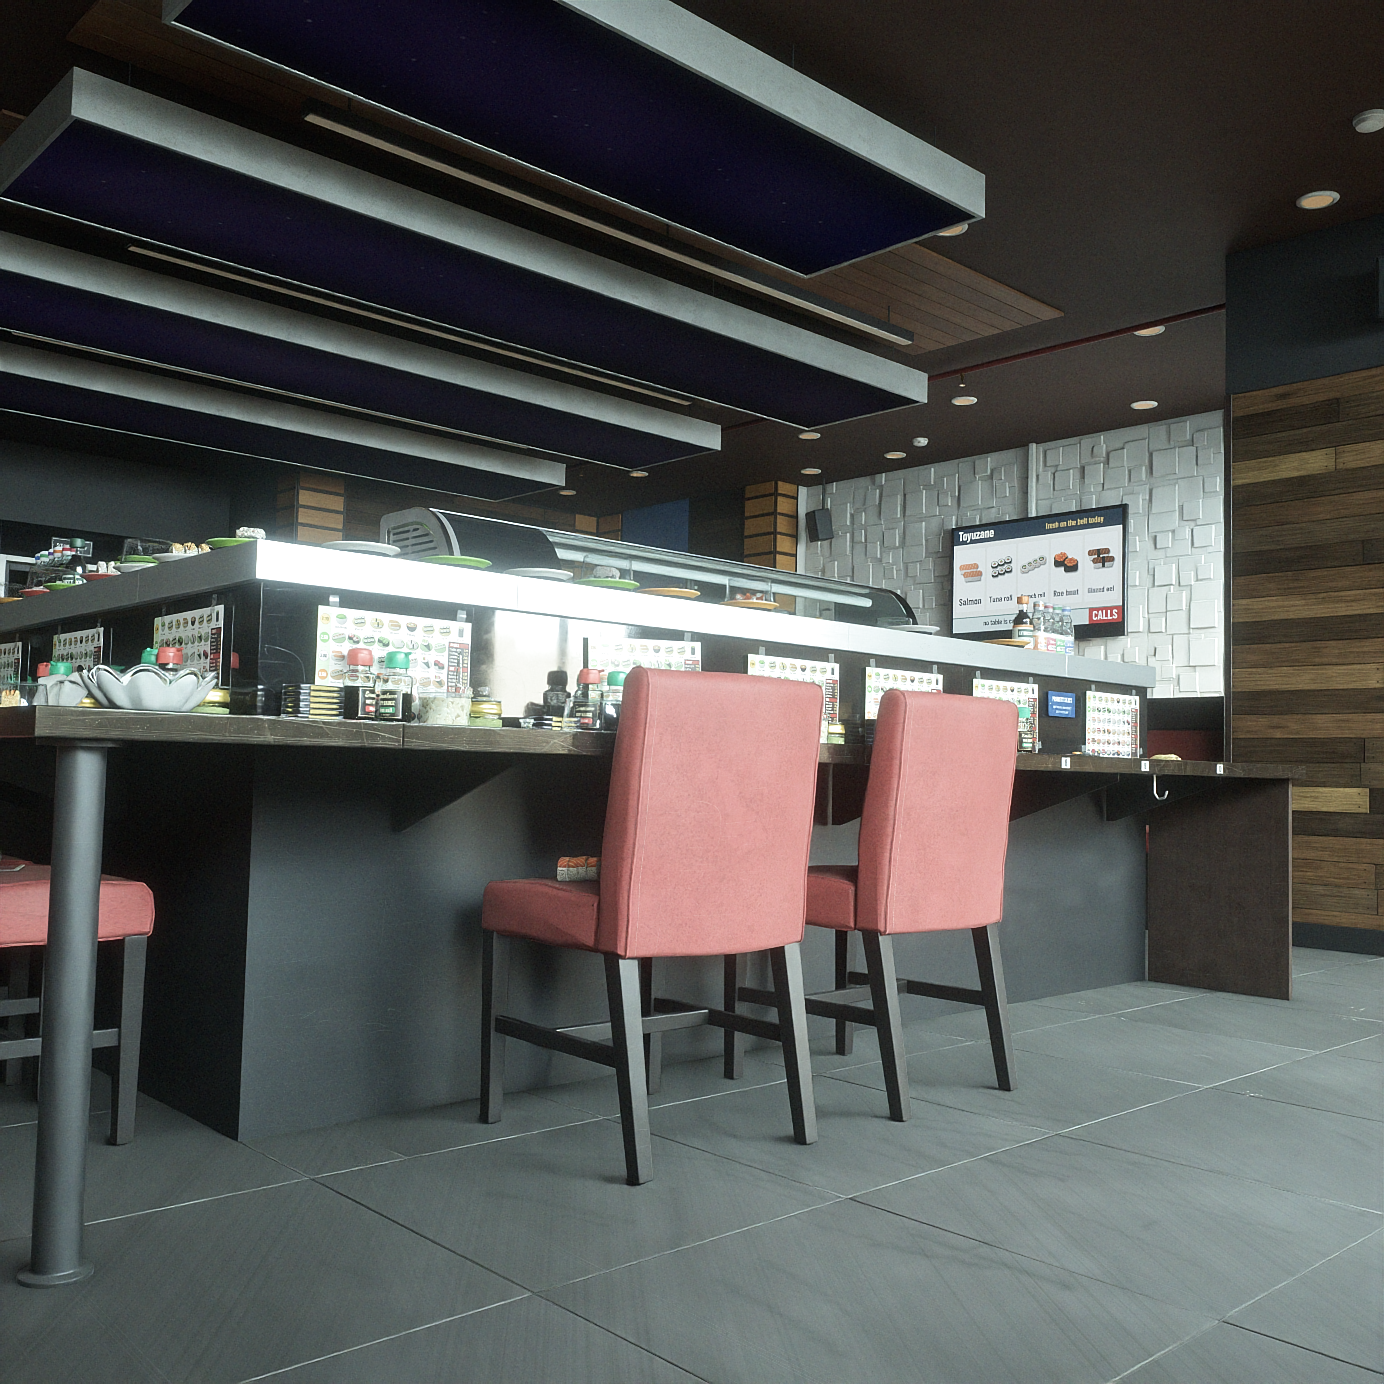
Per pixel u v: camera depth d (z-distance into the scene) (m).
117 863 2.808
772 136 4.269
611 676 2.834
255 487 10.695
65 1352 1.479
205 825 2.491
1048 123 4.736
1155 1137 2.487
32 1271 1.675
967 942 3.780
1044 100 4.577
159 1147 2.267
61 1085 1.683
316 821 2.430
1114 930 4.328
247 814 2.361
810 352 6.602
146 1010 2.647
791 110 4.135
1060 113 4.663
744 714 2.267
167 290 6.051
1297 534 5.584
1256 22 4.077
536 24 3.658
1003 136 4.840
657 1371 1.469
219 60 4.416
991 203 5.407
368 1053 2.489
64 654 3.096
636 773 2.173
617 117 4.169
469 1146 2.324
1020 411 8.457
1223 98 4.534
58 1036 1.686
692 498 11.379
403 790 2.501
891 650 3.545
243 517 10.830
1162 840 4.430
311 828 2.423
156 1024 2.606
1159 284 6.242
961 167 4.744
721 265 5.739
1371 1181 2.241
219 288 6.599
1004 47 4.251
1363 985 4.455
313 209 4.920
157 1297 1.636
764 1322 1.607
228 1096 2.353
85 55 4.436
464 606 2.657
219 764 2.460
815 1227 1.948
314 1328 1.558
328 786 2.448
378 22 3.667
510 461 9.295
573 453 8.637
